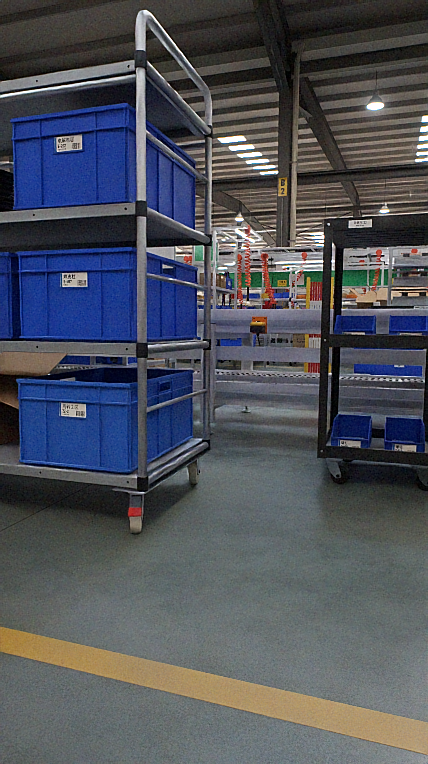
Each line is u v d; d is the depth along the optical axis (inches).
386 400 111.76
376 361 111.85
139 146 58.63
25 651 40.78
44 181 64.02
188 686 36.98
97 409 64.35
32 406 67.09
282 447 111.12
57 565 55.51
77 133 62.03
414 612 46.96
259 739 32.32
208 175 79.58
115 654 40.51
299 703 35.41
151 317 67.44
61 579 52.46
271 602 48.44
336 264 98.64
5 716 34.03
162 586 51.23
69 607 47.26
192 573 53.99
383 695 36.30
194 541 62.04
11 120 64.28
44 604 47.73
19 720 33.70
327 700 35.72
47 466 67.51
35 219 63.72
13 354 97.99
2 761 30.52
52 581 52.03
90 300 63.61
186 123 74.28
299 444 114.12
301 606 47.79
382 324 110.56
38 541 61.63
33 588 50.61
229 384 122.38
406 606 47.96
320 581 52.54
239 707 34.98
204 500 76.73
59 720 33.73
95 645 41.68
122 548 59.90
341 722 33.74
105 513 71.04
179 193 75.39
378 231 80.36
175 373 77.05
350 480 87.49
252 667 39.16
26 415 67.49
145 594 49.68
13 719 33.78
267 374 150.65
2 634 42.99
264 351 119.05
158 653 40.73
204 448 82.15
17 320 68.80
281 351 118.04
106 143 61.01
